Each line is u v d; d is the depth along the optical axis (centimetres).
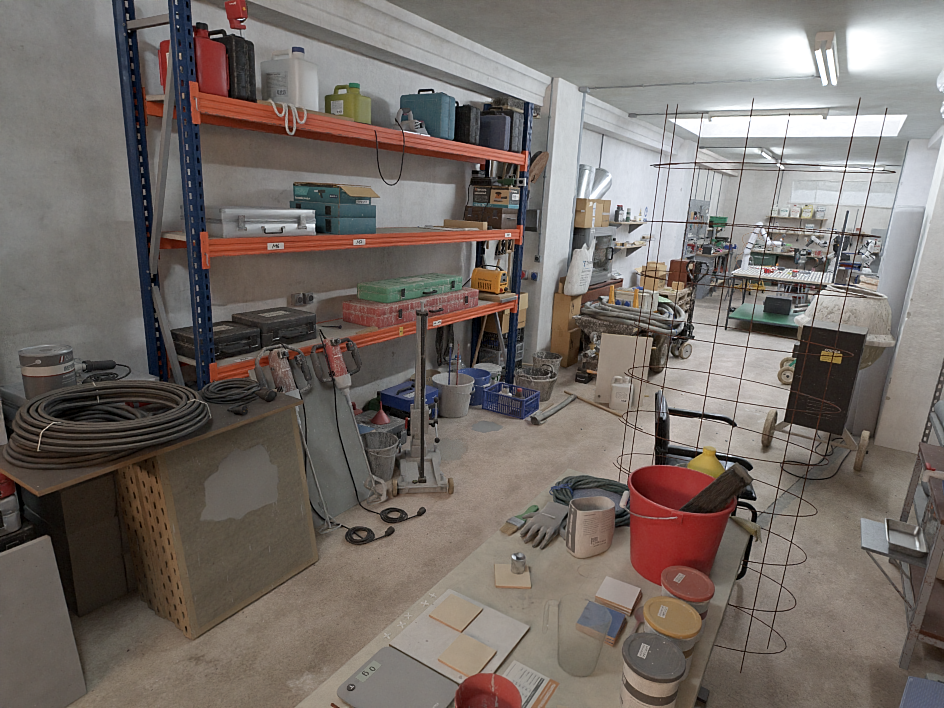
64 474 183.3
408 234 379.2
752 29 371.1
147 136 281.4
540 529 187.0
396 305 386.5
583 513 172.4
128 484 232.8
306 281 381.6
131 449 189.5
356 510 328.9
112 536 243.0
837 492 382.9
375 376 458.5
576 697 127.6
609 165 794.0
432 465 378.8
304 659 223.0
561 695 127.9
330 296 402.1
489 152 443.0
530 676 132.4
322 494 316.0
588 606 153.1
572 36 409.4
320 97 363.9
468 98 494.7
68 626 197.4
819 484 392.9
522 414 478.1
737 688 220.9
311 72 299.4
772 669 231.0
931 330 434.3
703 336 832.7
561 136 574.0
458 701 113.0
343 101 329.1
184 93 240.6
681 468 182.2
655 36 398.2
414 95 395.7
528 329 617.3
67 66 248.7
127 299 287.5
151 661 218.1
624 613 154.1
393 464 364.8
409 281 417.9
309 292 381.9
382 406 450.2
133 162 267.3
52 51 243.3
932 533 312.3
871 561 307.8
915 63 429.1
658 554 163.5
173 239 287.9
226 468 239.1
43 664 191.4
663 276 956.7
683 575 149.5
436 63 417.3
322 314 398.9
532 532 182.9
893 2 311.7
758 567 297.0
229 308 336.8
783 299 910.4
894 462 435.6
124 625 234.9
